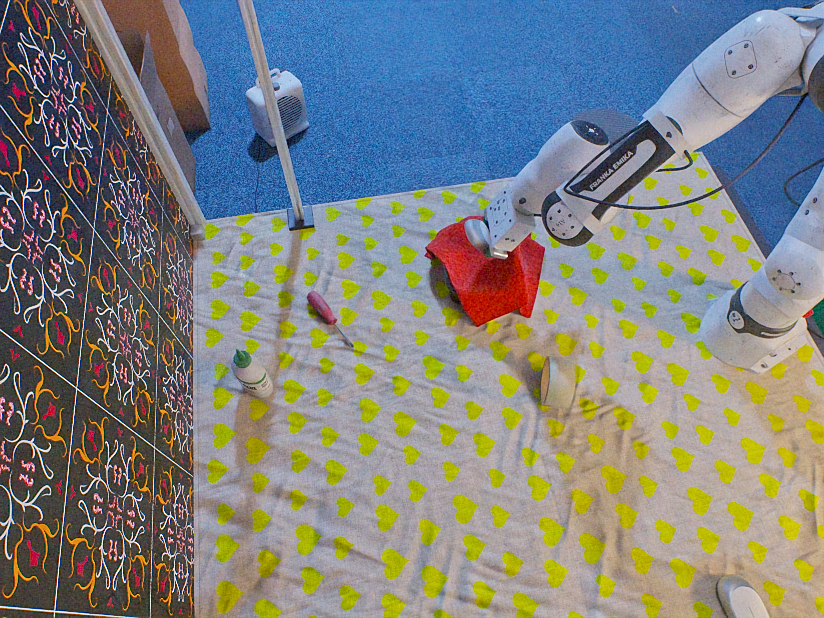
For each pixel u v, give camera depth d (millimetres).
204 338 1213
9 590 511
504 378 1173
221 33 2858
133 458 821
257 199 2326
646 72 2731
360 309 1251
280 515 1037
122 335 852
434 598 972
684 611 963
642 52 2805
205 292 1270
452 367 1184
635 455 1095
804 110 2612
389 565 997
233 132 2513
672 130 798
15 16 681
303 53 2782
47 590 567
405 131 2522
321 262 1311
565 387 1067
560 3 3000
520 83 2684
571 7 2983
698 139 810
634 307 1258
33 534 560
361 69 2726
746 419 1132
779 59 718
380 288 1278
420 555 1006
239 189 2352
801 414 1138
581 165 969
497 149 2472
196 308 1250
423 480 1070
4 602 501
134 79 999
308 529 1026
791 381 1173
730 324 1137
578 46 2824
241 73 2708
